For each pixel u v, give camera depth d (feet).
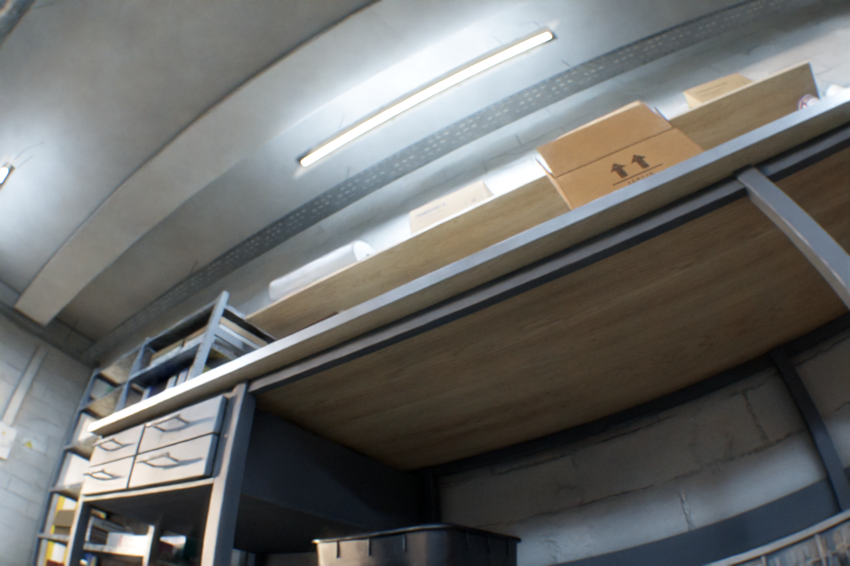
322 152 8.489
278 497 3.196
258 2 7.645
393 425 4.073
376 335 3.013
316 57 7.628
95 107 9.055
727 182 2.174
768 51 6.222
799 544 1.107
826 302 3.013
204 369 7.384
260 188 11.136
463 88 9.328
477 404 3.822
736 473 3.072
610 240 2.430
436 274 2.809
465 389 3.641
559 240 2.551
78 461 11.343
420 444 4.383
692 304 2.969
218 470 2.901
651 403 3.907
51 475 11.344
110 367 9.488
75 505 10.322
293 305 7.522
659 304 2.959
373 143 10.332
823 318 3.174
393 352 3.267
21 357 12.687
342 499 3.698
